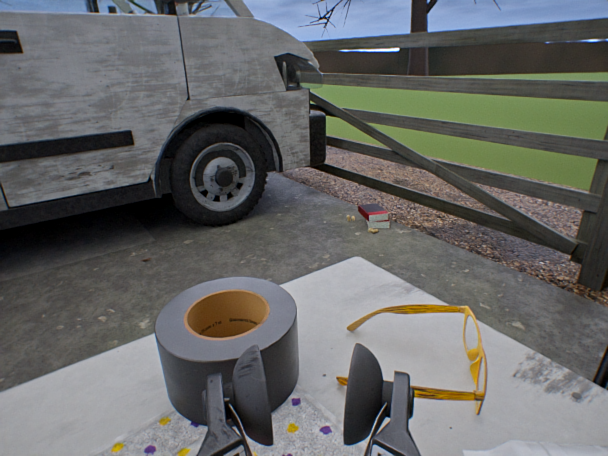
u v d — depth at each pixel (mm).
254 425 151
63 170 2010
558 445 285
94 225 2758
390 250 2277
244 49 2340
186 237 2528
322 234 2505
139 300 1888
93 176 2096
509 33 1927
